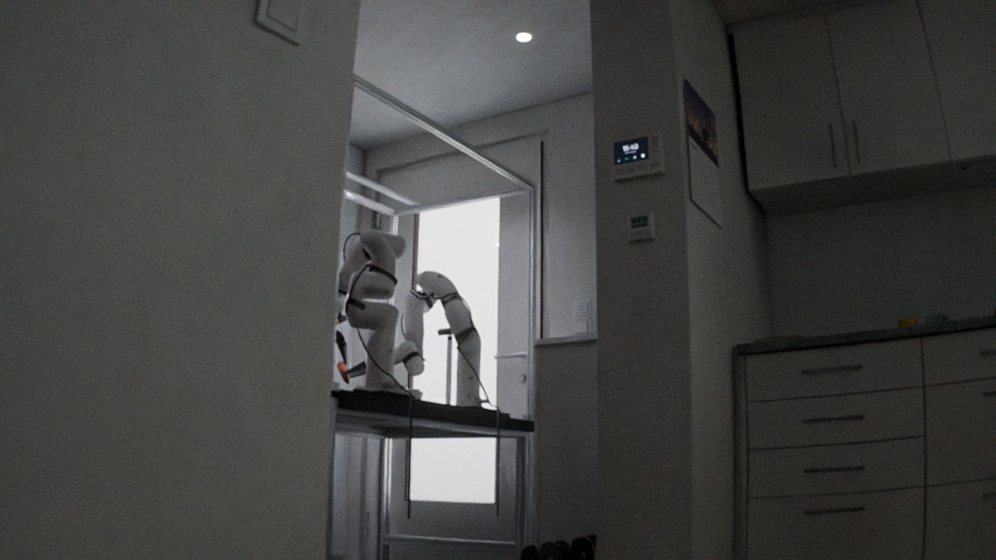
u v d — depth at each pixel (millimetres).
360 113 4233
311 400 1099
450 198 4314
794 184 2994
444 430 3700
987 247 2840
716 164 2820
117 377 844
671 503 2318
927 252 2978
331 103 1201
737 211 3014
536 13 3290
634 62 2703
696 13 2930
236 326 1004
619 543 2373
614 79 2730
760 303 3153
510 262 4033
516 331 3932
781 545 2488
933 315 2705
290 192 1111
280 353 1062
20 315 746
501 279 4039
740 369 2702
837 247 3188
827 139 2946
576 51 3588
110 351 840
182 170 955
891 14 2884
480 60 3686
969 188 2919
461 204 3991
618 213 2617
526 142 4160
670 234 2507
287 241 1097
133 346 868
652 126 2617
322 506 1088
